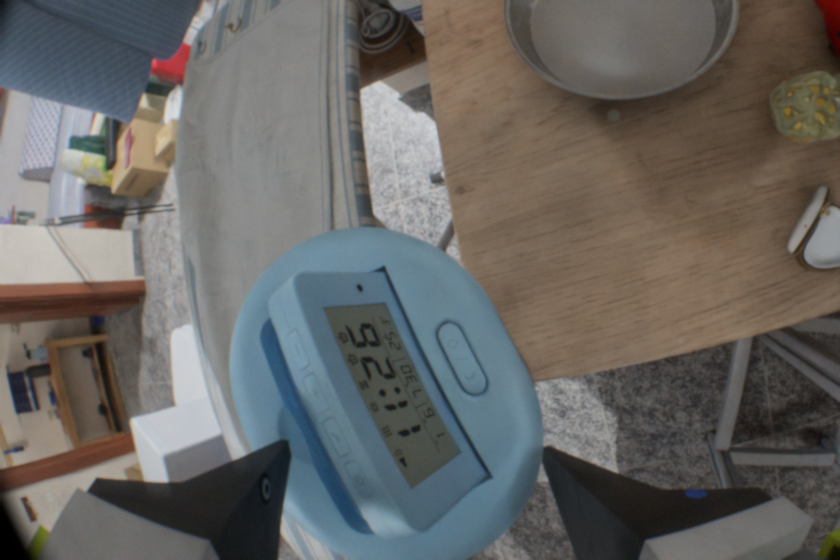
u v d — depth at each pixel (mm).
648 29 264
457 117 294
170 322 1461
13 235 529
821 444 1043
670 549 64
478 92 292
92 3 200
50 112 1067
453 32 296
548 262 283
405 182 1246
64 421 975
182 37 417
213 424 613
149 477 446
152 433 460
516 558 1186
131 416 1606
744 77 266
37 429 733
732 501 83
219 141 354
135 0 290
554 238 282
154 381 1511
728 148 268
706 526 71
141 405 1561
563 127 283
